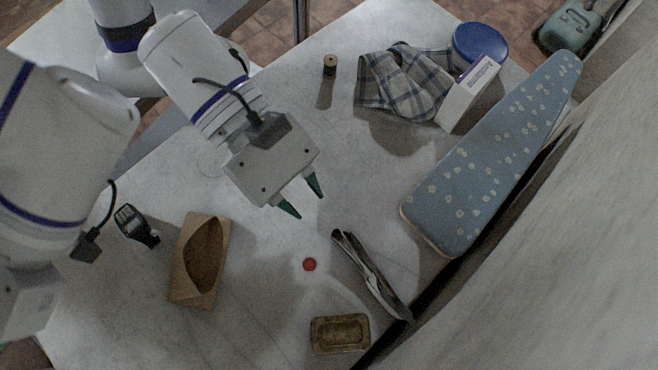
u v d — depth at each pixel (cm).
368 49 71.3
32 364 126.5
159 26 40.2
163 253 55.8
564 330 18.7
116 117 28.9
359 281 55.0
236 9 83.2
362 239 57.4
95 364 49.3
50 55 78.3
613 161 32.0
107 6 44.1
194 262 54.5
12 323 29.4
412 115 62.7
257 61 181.0
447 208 47.0
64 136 26.8
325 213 58.8
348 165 61.9
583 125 57.2
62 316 51.6
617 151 32.9
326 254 56.4
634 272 16.8
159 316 52.3
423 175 61.5
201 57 41.9
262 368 50.2
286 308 53.4
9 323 29.1
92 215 57.8
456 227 46.1
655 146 25.3
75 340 50.4
